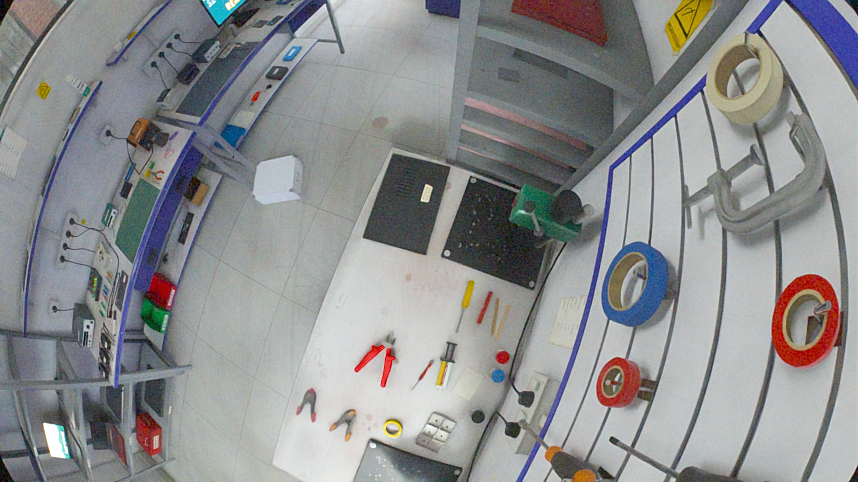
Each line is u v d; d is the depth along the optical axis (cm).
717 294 19.1
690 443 14.3
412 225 86.5
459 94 65.8
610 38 45.5
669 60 36.4
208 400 139.7
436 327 79.6
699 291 22.2
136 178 97.7
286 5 126.8
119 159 93.1
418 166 91.2
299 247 166.6
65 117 44.1
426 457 69.7
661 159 36.1
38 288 41.4
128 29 58.6
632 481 18.2
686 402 17.7
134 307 126.7
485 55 67.1
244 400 141.8
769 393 8.3
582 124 61.9
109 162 86.0
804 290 6.5
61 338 55.9
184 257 148.0
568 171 85.0
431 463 68.0
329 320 79.7
